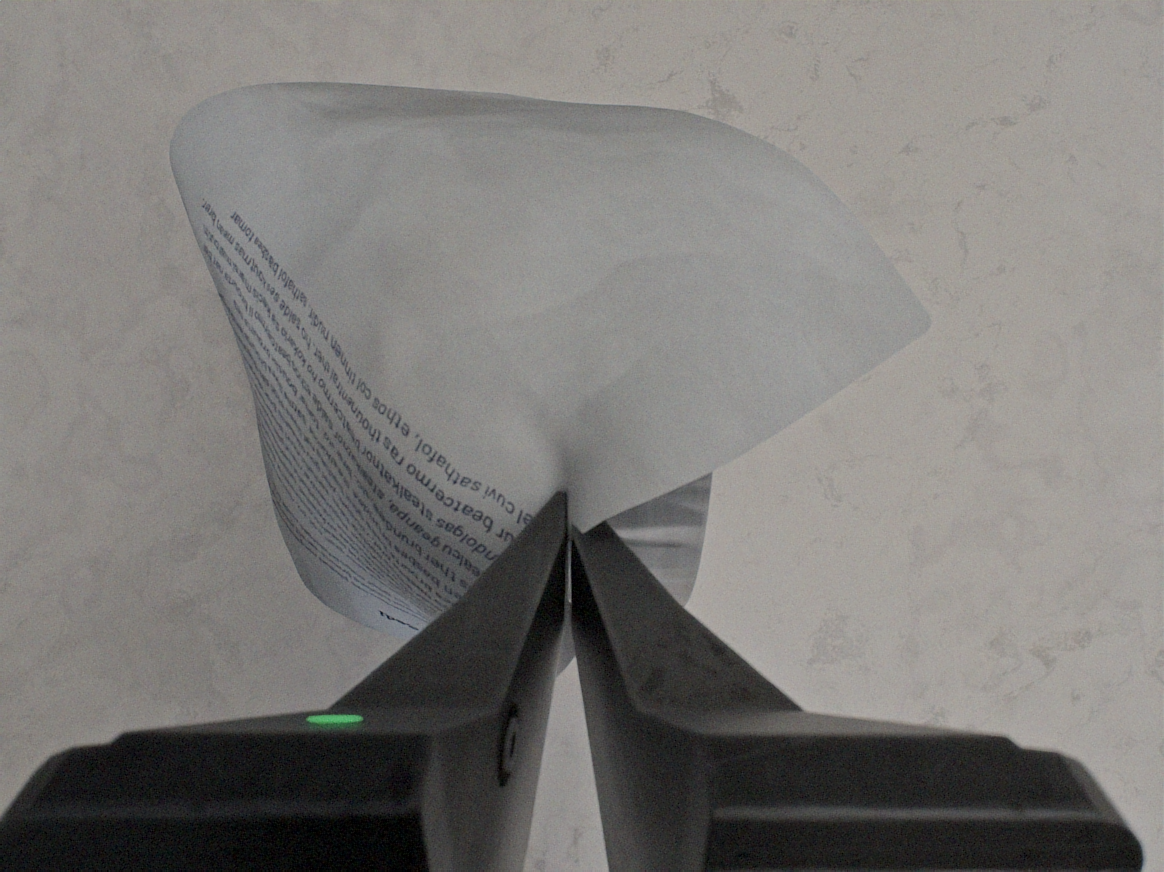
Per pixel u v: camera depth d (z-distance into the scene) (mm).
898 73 246
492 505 128
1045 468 236
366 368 129
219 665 235
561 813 230
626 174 134
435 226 127
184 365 242
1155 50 246
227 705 234
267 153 155
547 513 115
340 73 249
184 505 239
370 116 156
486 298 124
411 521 133
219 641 235
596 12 249
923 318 133
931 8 248
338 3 250
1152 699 230
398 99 170
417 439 127
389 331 126
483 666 77
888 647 233
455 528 130
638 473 111
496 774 73
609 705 86
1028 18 247
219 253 162
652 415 115
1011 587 233
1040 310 240
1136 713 230
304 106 164
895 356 239
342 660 234
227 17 251
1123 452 236
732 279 124
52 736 234
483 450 126
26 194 247
